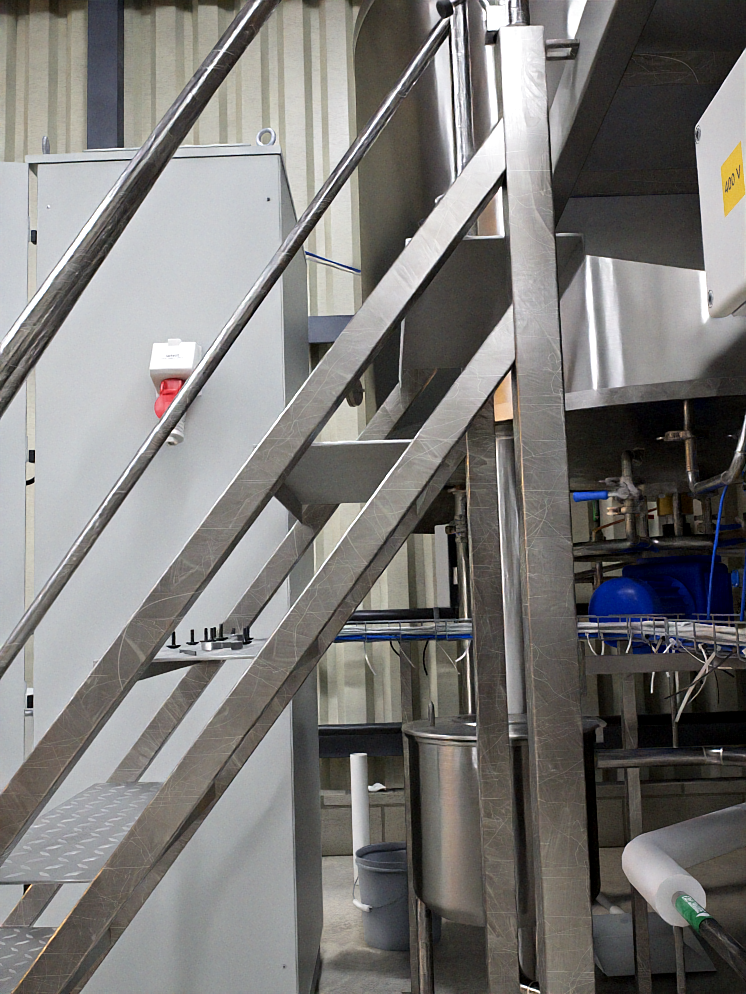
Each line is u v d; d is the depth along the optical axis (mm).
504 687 1678
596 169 1496
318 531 1728
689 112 1328
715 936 1158
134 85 4712
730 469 1881
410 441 1108
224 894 2176
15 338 1089
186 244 2344
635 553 3292
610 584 2573
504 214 1121
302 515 1720
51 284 1095
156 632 1045
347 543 1053
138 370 2312
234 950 2163
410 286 1083
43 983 1006
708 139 530
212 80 1124
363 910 3033
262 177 2361
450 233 1090
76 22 4746
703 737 4221
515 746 1911
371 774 4347
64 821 1363
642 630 2097
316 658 1692
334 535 4483
